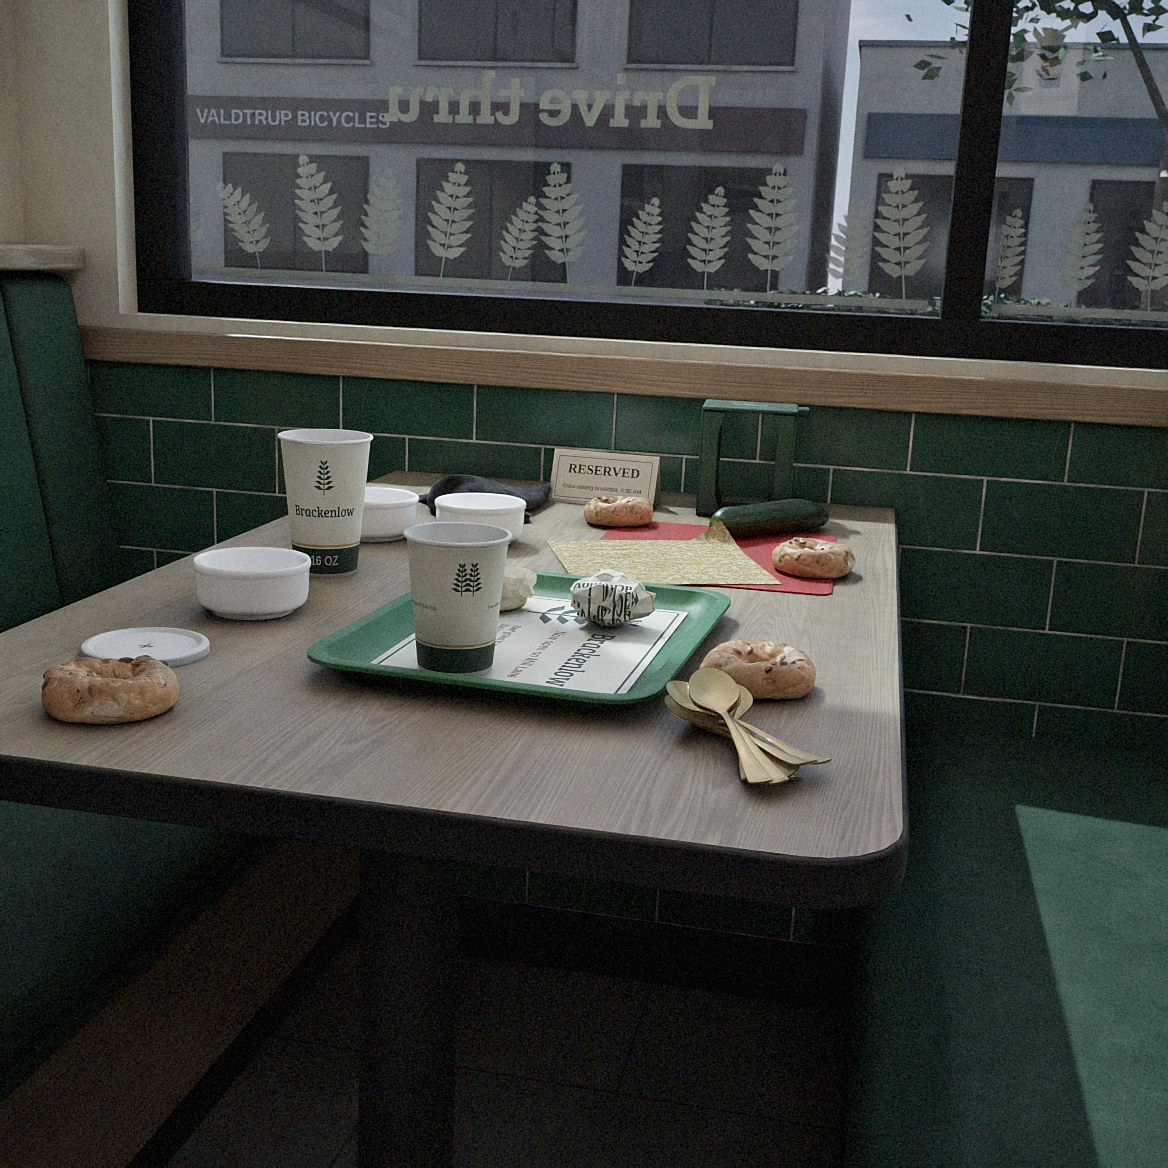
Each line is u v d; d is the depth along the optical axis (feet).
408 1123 3.467
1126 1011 3.810
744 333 6.214
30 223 6.658
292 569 3.811
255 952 5.721
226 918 5.416
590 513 5.348
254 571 3.750
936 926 4.238
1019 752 5.824
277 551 4.040
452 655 3.323
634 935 6.780
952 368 5.900
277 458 6.627
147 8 6.468
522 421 6.328
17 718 2.979
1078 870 4.701
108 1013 4.583
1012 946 4.127
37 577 6.145
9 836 4.588
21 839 4.564
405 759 2.838
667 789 2.739
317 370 6.450
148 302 6.794
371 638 3.599
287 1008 6.381
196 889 4.796
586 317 6.350
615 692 3.295
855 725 3.170
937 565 6.072
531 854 2.555
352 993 6.607
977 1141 3.184
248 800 2.658
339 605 4.027
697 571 4.622
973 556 6.030
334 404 6.504
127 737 2.895
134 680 2.994
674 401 6.159
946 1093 3.383
